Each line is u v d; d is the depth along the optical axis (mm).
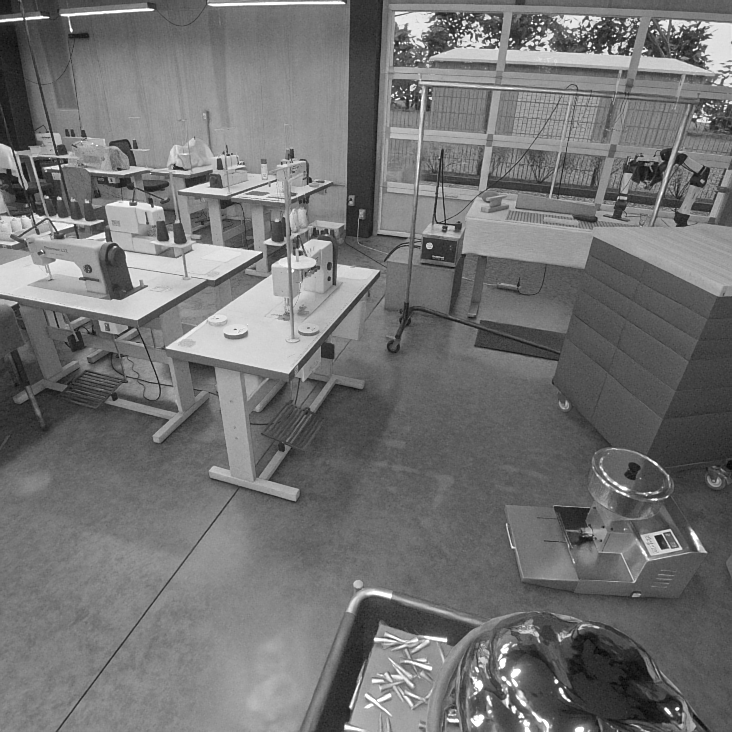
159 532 1997
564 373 2706
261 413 2749
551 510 2088
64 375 2978
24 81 6410
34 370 3043
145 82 6068
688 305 1845
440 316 3670
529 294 4534
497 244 3550
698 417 2059
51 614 1659
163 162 6563
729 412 2087
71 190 4098
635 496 1654
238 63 5614
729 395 2025
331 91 5466
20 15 4658
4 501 2095
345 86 5395
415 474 2367
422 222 5864
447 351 3483
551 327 3914
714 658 1609
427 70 5019
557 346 3608
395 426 2694
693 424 2077
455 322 3919
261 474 2254
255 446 2500
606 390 2362
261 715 1423
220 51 5605
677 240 2210
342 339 3580
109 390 2720
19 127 6545
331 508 2156
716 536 2082
